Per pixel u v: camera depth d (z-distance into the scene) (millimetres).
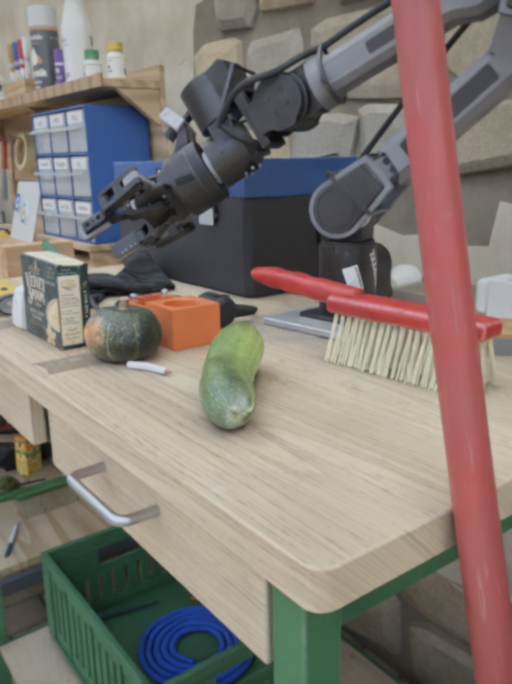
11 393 781
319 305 758
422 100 320
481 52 938
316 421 480
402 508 358
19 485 1673
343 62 675
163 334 679
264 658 413
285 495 375
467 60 958
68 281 667
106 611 1227
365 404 511
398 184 733
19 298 764
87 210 1369
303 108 702
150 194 761
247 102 733
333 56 678
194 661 1095
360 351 594
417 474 396
